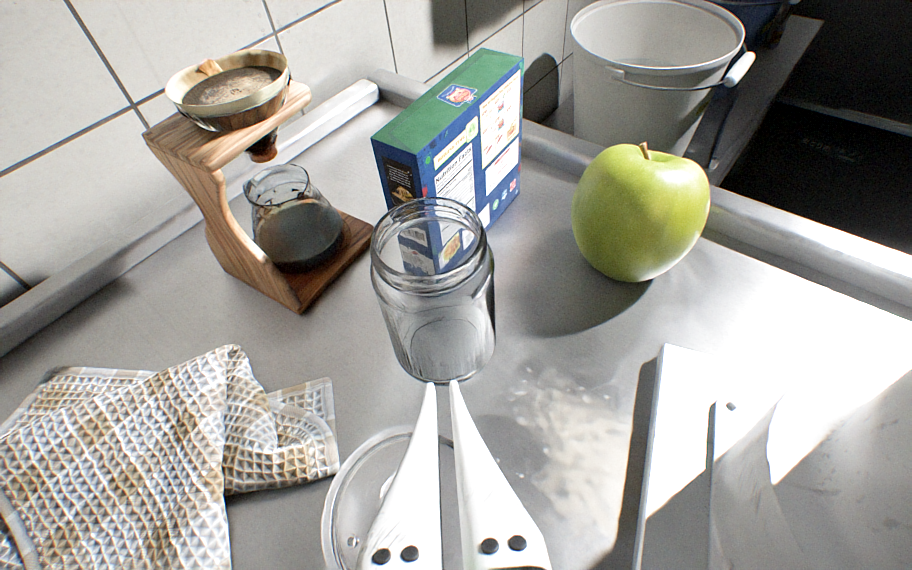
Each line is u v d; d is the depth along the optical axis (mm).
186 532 271
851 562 178
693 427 288
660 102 742
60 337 388
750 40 937
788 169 1610
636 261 334
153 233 430
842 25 1380
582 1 951
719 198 399
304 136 512
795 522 187
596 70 752
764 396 296
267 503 294
